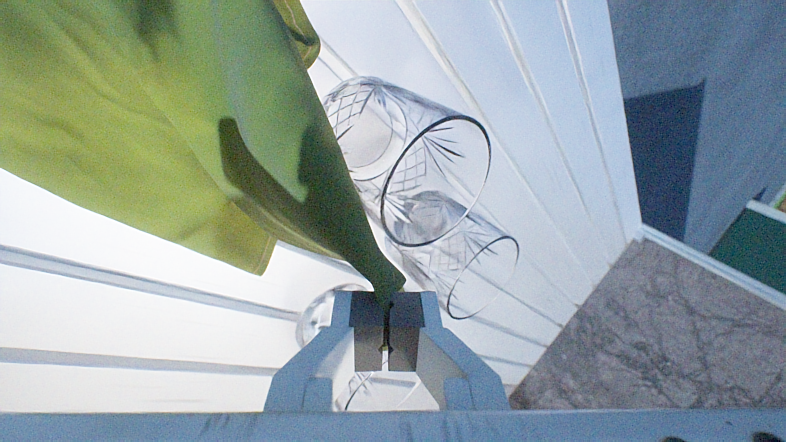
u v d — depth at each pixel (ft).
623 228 2.722
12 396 0.744
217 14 0.527
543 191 1.679
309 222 0.424
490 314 2.002
